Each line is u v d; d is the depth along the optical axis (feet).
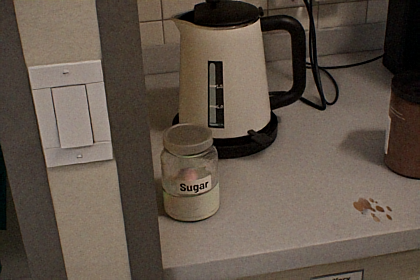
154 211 2.360
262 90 3.309
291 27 3.234
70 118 2.090
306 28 4.434
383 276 3.006
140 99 2.127
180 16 3.283
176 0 4.155
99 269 2.447
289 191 3.040
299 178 3.136
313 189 3.048
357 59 4.426
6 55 1.966
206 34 3.096
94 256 2.412
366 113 3.714
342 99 3.886
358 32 4.469
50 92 2.039
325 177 3.135
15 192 2.206
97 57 2.031
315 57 3.862
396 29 3.994
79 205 2.288
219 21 3.073
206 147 2.713
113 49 2.024
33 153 2.147
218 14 3.129
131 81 2.090
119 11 1.968
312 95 3.950
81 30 1.979
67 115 2.084
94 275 2.456
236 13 3.139
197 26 3.104
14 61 1.980
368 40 4.516
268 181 3.122
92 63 2.019
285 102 3.446
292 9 4.345
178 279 2.636
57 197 2.254
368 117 3.670
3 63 1.976
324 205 2.930
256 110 3.301
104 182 2.262
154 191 2.317
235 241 2.724
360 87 4.027
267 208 2.926
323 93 3.831
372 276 2.991
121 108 2.130
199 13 3.179
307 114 3.729
